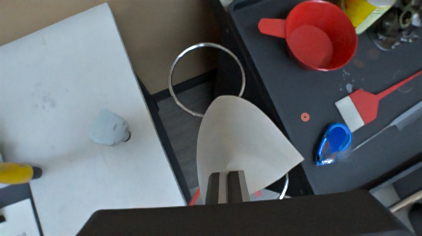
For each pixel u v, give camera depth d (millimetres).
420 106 506
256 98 563
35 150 499
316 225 74
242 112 257
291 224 76
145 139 511
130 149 507
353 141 493
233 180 138
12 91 517
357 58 522
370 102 500
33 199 482
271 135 245
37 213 479
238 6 521
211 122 249
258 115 269
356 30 512
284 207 84
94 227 82
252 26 525
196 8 730
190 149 1306
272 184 739
